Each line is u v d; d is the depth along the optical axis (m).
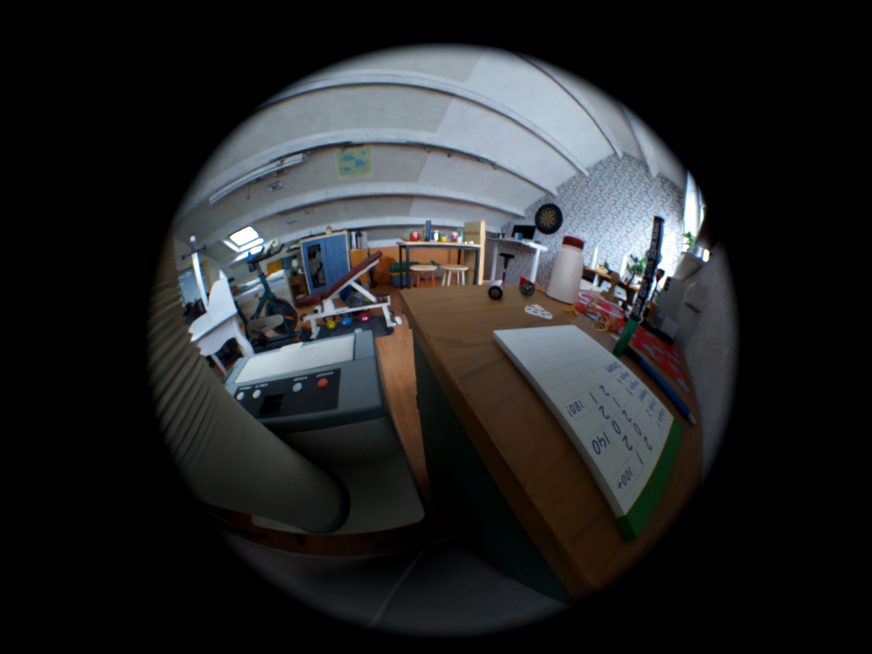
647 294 0.069
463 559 0.164
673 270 0.677
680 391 0.056
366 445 0.238
